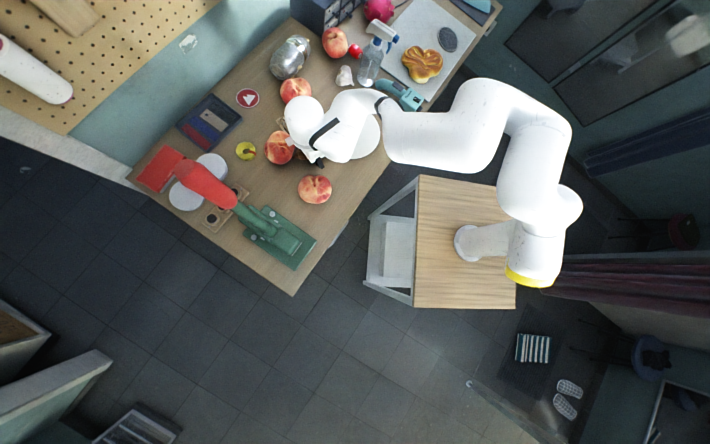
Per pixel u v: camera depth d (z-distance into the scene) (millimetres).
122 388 1298
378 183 1777
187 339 1402
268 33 833
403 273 1463
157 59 566
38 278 1286
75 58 417
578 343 1944
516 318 1855
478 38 1028
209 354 1415
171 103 680
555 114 354
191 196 684
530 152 355
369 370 1587
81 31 359
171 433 1283
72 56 412
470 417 1676
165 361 1362
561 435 1800
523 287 1904
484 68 1939
